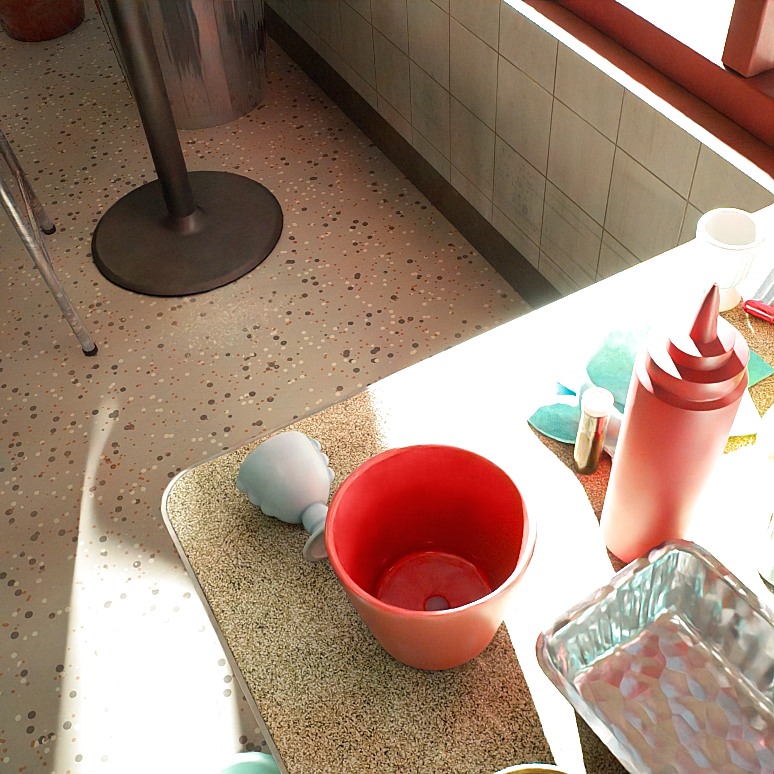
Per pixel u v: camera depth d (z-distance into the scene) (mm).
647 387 455
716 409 445
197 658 1333
